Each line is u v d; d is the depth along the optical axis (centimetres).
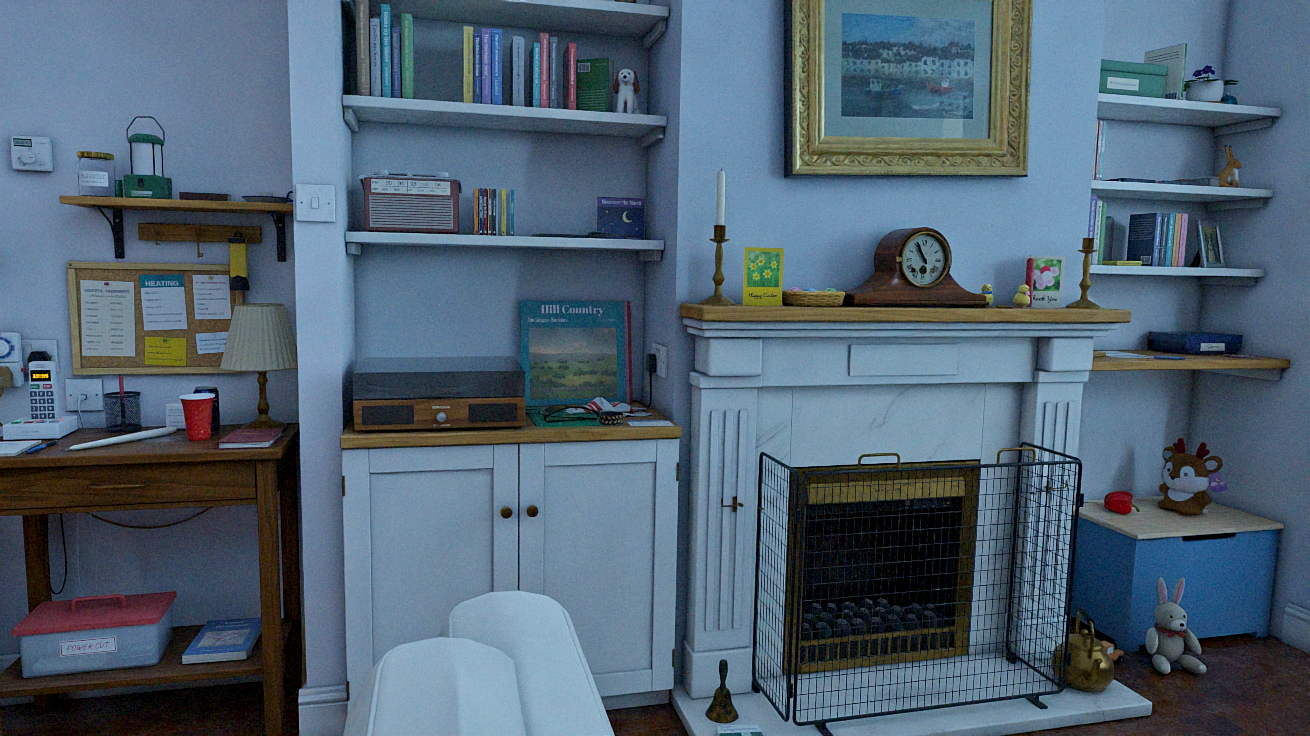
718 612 226.8
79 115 215.1
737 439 222.5
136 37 216.2
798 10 217.4
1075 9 242.7
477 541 209.5
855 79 226.7
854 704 226.0
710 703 225.0
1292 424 277.5
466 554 209.1
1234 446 297.9
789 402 231.9
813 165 223.9
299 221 197.7
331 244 200.0
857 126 228.4
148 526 230.1
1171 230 276.7
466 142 239.4
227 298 227.4
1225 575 276.2
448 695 59.5
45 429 204.6
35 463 187.1
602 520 217.0
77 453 191.5
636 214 243.8
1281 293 280.8
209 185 224.3
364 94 210.8
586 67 236.9
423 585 207.4
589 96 237.5
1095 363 258.4
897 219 236.2
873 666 248.1
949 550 261.1
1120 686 238.8
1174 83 275.0
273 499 202.3
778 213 227.1
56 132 214.2
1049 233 249.0
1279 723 228.0
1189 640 258.7
